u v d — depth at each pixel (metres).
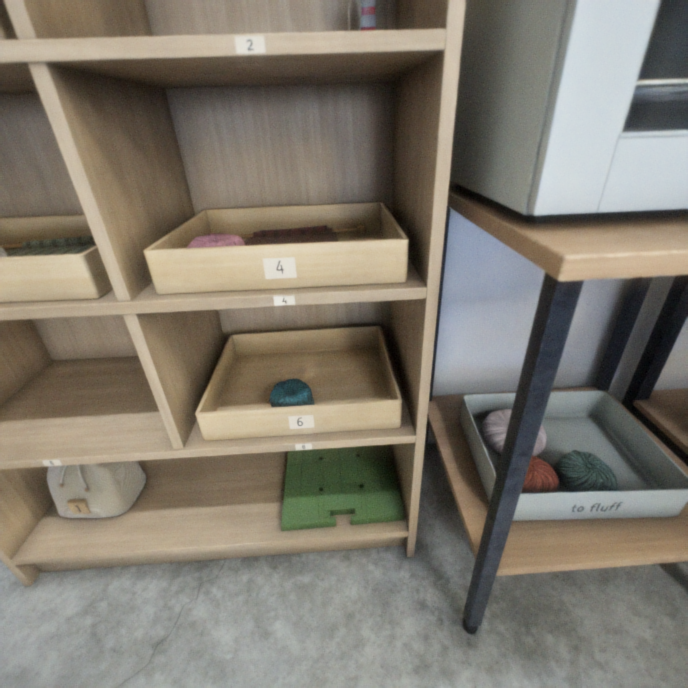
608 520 0.724
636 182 0.395
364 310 0.946
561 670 0.703
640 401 1.051
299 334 0.929
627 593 0.813
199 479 0.990
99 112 0.489
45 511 0.918
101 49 0.392
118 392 0.841
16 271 0.522
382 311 0.950
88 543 0.845
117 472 0.885
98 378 0.891
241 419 0.679
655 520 0.721
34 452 0.690
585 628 0.760
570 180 0.390
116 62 0.414
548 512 0.713
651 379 1.021
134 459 0.687
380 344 0.913
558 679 0.692
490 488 0.752
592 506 0.704
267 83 0.668
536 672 0.702
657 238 0.375
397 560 0.890
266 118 0.727
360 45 0.402
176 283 0.546
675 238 0.373
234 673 0.716
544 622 0.771
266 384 0.838
